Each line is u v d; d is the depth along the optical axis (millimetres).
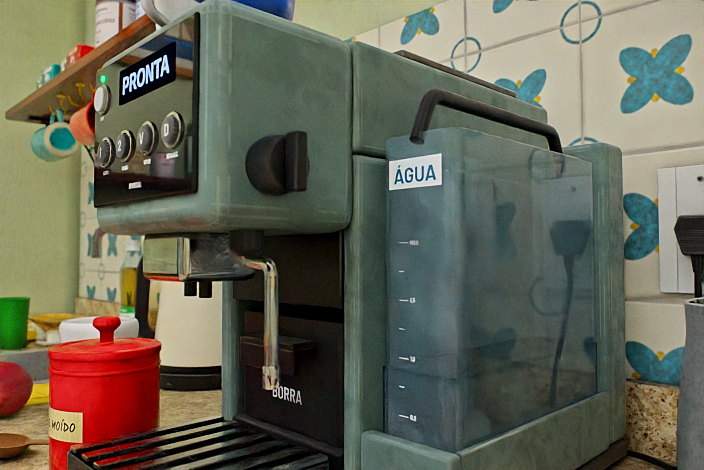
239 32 335
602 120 604
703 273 525
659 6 565
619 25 593
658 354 559
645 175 572
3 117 1597
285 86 358
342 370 418
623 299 533
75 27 1738
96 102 425
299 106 366
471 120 500
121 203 399
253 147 331
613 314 516
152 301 1349
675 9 554
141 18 889
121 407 474
